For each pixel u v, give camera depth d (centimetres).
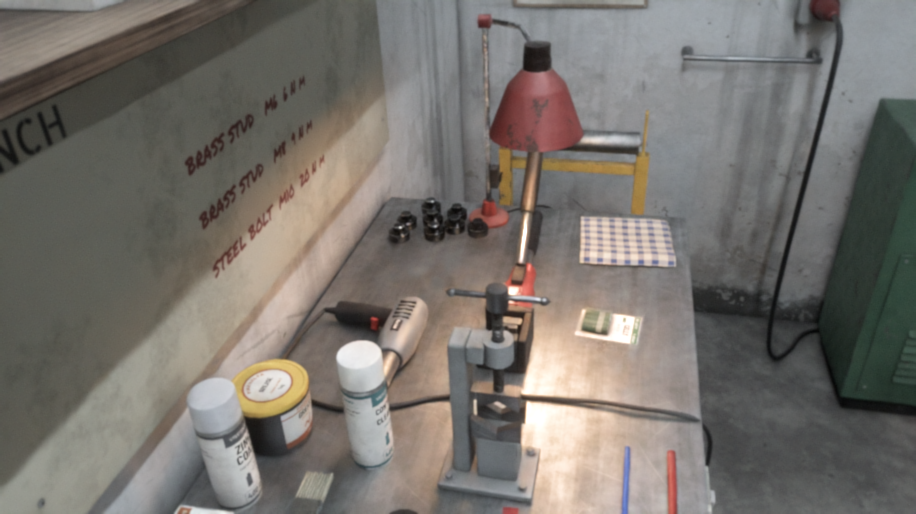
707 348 269.6
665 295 145.0
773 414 238.9
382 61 179.3
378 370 100.6
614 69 247.4
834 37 226.5
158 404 95.8
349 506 103.2
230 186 108.8
